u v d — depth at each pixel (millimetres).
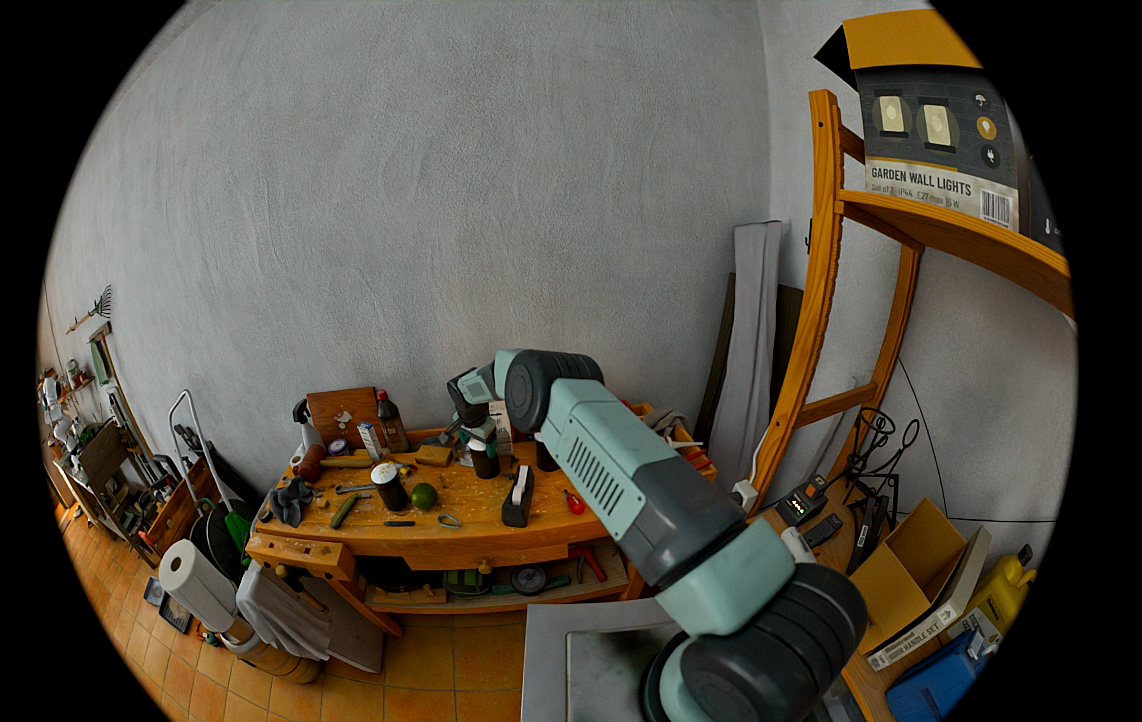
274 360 869
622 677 227
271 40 326
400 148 694
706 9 530
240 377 853
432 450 921
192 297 661
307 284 798
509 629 1099
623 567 1020
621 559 1106
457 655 958
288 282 775
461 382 600
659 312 1067
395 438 944
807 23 367
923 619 140
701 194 901
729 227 968
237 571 624
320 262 780
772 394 1022
